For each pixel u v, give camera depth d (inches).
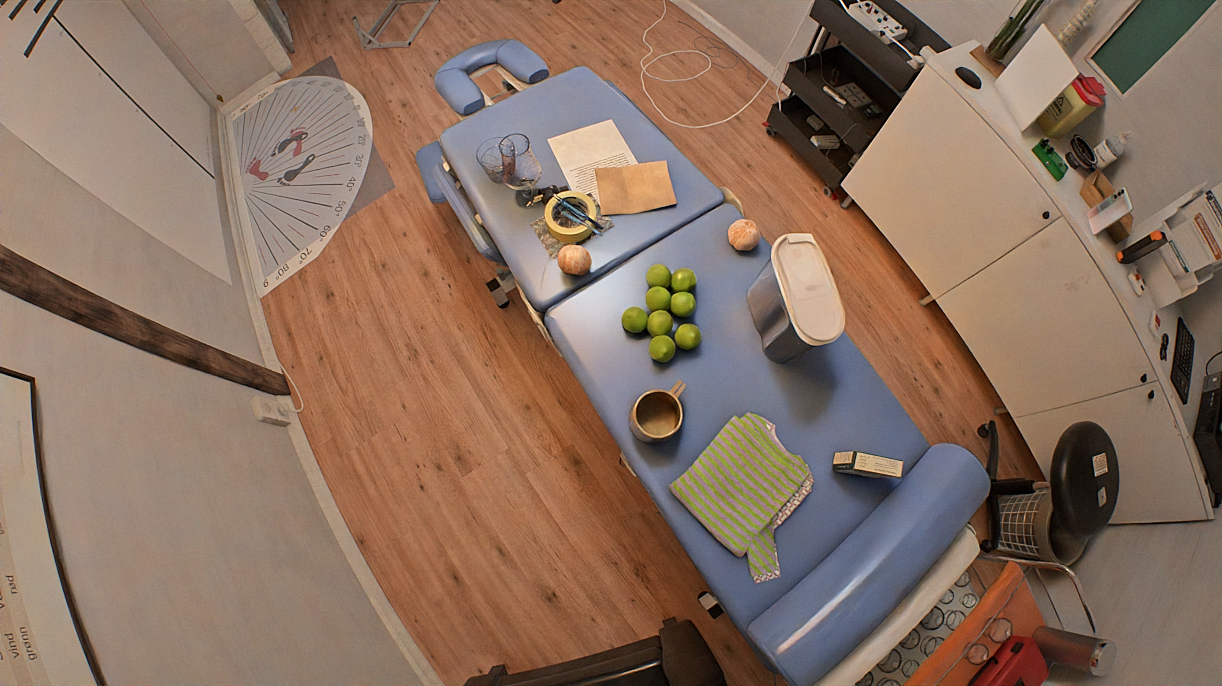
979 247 47.48
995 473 51.76
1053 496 34.51
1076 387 40.74
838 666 27.05
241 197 71.09
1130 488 35.09
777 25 70.93
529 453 58.54
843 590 24.97
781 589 28.95
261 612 30.83
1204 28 13.93
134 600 18.38
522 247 36.93
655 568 54.15
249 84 78.19
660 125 75.69
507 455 58.38
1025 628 32.64
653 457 31.99
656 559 54.53
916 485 28.40
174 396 35.35
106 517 19.87
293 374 60.89
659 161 38.97
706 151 74.07
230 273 59.86
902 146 50.44
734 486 30.58
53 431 17.89
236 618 27.40
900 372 62.57
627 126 41.14
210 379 43.39
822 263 29.07
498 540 54.88
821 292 28.33
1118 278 30.97
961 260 51.32
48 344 19.95
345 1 91.81
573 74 43.44
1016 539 48.31
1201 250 22.93
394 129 75.48
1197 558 21.45
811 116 71.41
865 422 32.82
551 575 53.65
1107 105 30.12
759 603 28.65
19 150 18.55
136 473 25.36
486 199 38.38
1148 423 30.91
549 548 54.76
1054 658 27.45
